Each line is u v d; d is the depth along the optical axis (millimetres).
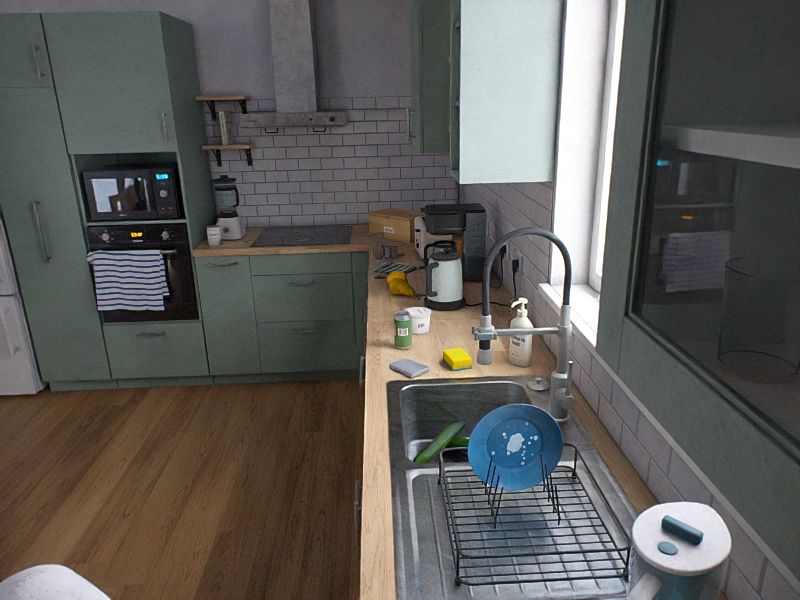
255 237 3784
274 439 3218
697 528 808
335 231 3886
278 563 2353
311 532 2518
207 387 3825
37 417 3503
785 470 336
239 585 2250
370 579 1064
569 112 1811
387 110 3878
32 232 3425
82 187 3407
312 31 3582
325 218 4079
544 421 1233
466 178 1890
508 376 1816
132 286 3485
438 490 1308
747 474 371
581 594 1027
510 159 1877
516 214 2415
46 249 3460
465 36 1758
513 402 1796
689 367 445
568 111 1810
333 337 3719
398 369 1862
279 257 3541
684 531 785
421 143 2977
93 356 3683
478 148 1862
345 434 3251
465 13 1738
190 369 3741
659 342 491
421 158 3983
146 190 3343
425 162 3992
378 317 2345
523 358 1871
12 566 2369
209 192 3913
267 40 3715
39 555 2423
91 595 460
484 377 1813
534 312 2187
